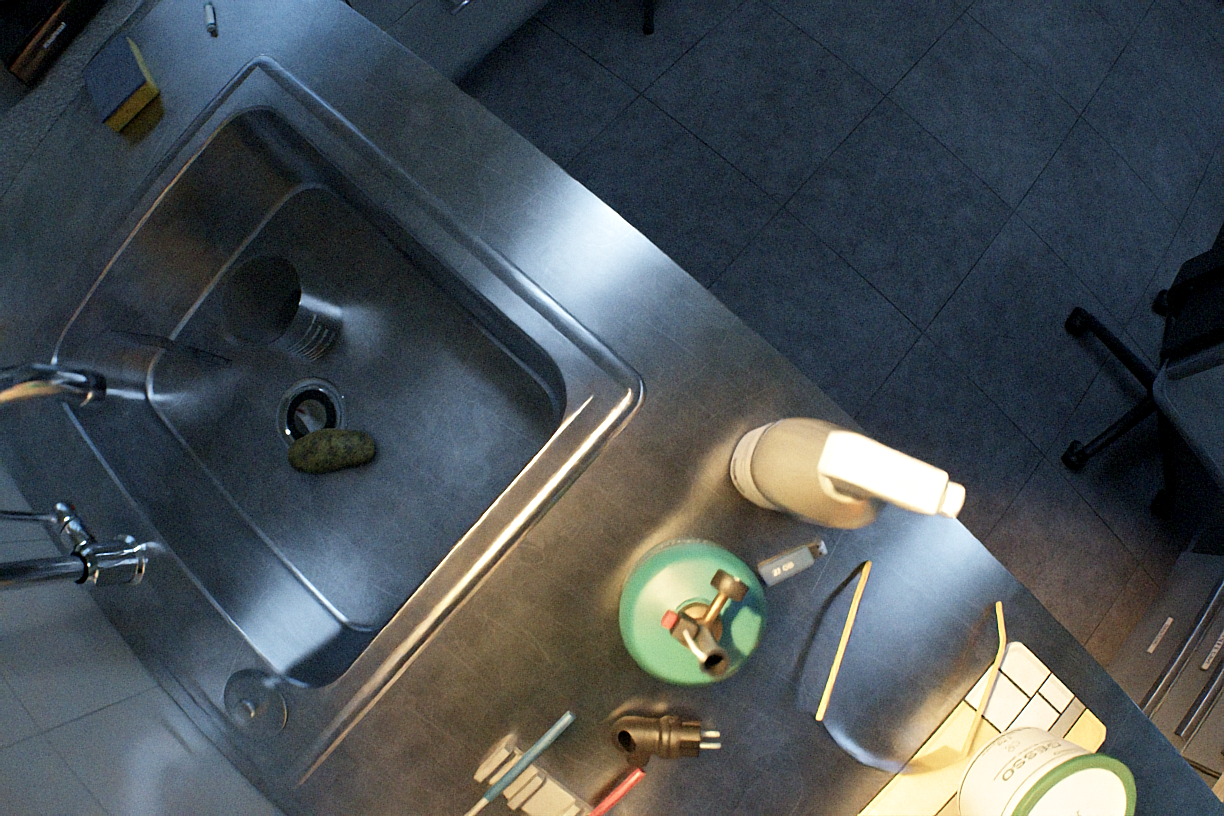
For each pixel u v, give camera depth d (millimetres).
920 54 1617
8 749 363
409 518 786
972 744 598
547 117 1594
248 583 683
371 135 647
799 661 608
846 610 612
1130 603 1505
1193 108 1623
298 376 798
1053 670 607
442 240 635
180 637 603
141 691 569
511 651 608
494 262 632
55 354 628
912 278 1567
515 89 1600
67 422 620
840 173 1586
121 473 632
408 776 597
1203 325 947
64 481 614
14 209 643
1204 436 1082
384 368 799
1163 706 1065
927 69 1614
